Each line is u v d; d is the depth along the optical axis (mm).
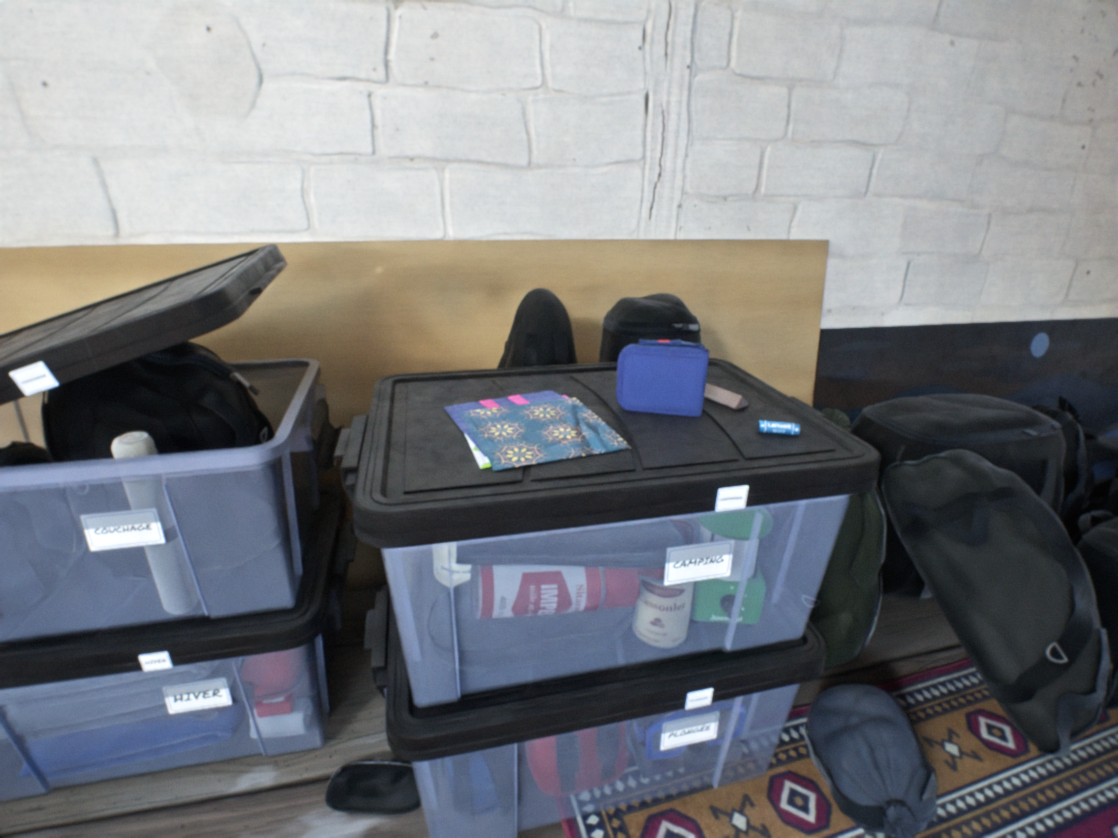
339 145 1046
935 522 974
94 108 937
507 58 1061
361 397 1180
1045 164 1437
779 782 873
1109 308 1679
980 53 1278
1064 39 1313
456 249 1149
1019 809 838
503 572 638
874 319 1481
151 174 994
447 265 1153
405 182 1098
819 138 1261
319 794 855
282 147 1026
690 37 1115
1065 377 1691
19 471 803
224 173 1021
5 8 858
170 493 787
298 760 904
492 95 1078
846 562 995
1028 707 863
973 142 1356
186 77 952
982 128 1347
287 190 1056
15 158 934
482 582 625
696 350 719
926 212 1396
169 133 977
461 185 1120
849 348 1478
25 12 866
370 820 822
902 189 1362
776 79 1191
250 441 835
